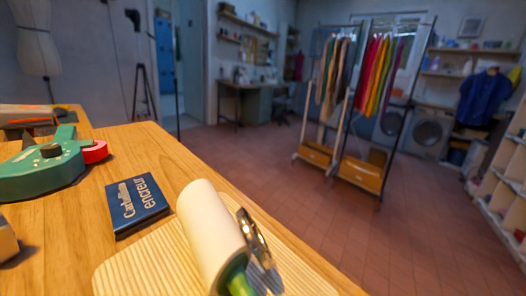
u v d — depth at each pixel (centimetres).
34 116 45.9
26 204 25.8
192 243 18.5
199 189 21.8
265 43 444.5
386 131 379.6
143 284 18.6
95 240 22.5
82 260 20.2
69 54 185.5
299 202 184.5
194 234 18.6
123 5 211.4
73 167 30.8
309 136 379.9
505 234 166.4
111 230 23.9
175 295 18.1
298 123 462.2
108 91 218.0
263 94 376.7
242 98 407.1
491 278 135.8
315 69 519.3
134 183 30.3
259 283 20.1
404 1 371.9
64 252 20.7
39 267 19.1
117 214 24.3
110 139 46.4
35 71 140.3
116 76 221.0
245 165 236.5
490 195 210.2
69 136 37.3
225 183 36.4
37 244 21.1
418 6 359.4
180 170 38.3
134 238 23.4
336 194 205.7
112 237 23.1
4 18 151.2
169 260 21.0
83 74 197.2
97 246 21.8
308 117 501.9
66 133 38.3
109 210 24.8
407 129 367.3
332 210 180.3
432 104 322.9
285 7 480.8
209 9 300.9
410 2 366.2
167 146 47.2
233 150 271.5
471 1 314.8
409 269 133.3
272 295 19.2
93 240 22.4
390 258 139.6
